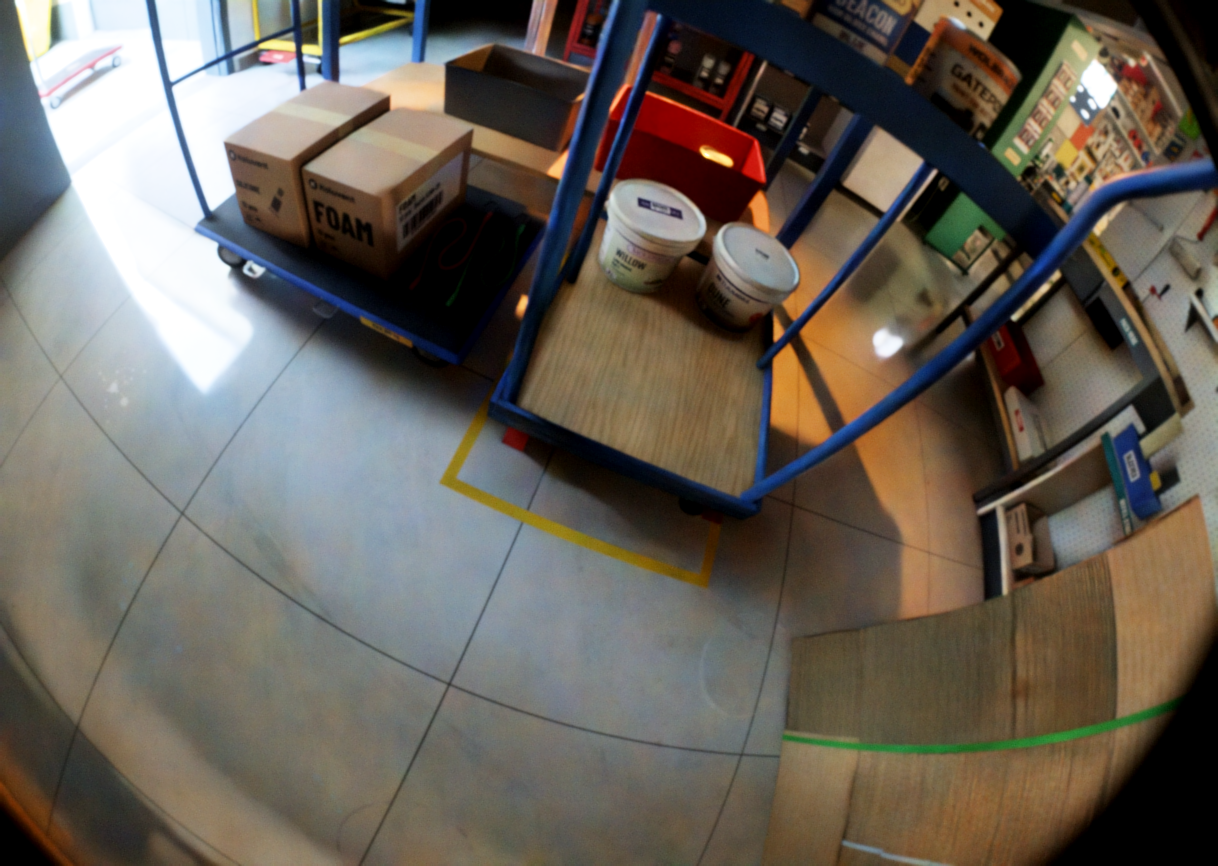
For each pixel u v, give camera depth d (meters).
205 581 0.554
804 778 0.445
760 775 0.513
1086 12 0.643
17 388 0.562
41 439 0.539
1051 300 1.145
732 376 0.858
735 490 0.704
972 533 0.952
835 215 1.953
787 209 1.809
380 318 0.798
